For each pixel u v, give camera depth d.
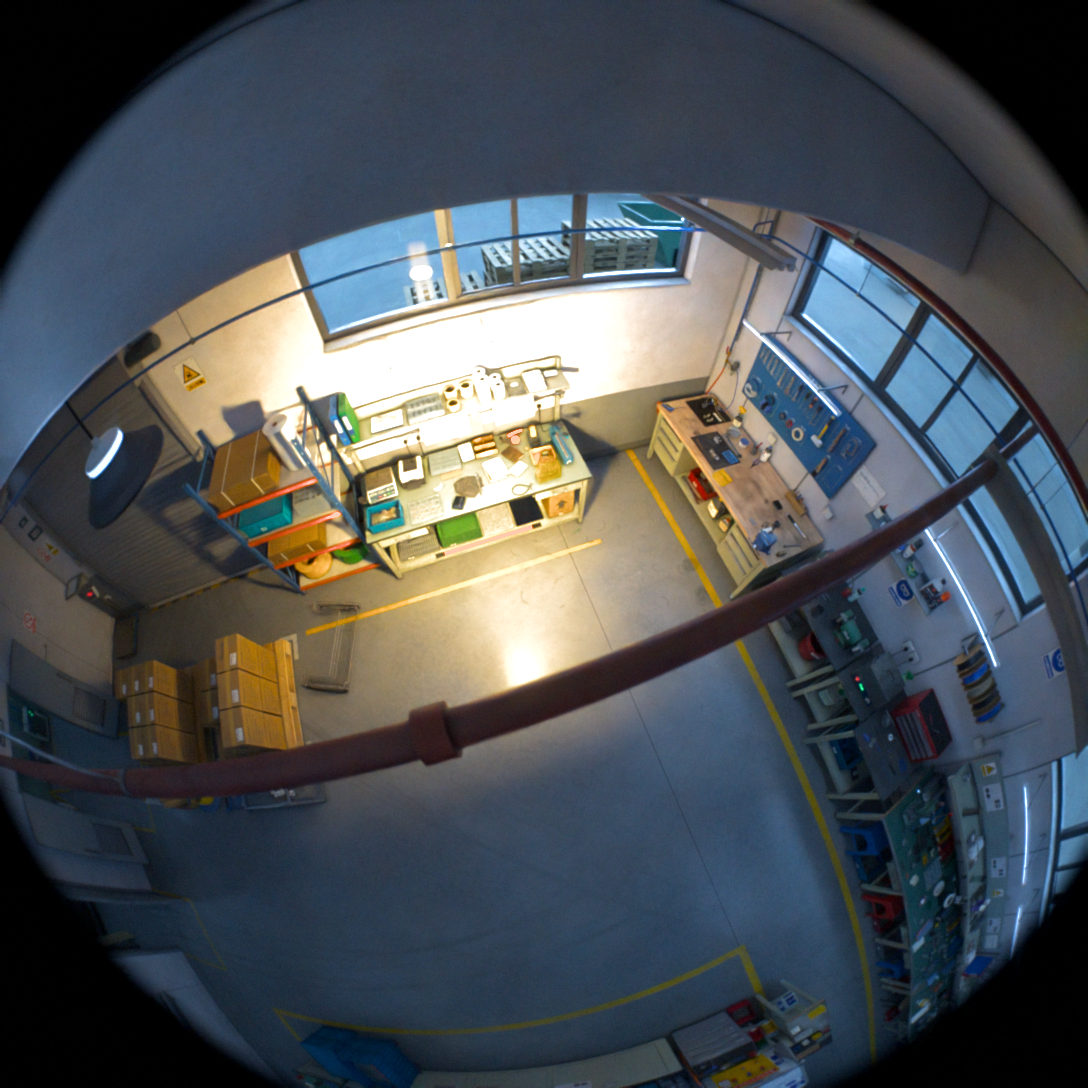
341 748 0.458
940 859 1.617
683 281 2.959
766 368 3.214
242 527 2.682
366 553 3.814
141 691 2.296
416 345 2.687
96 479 0.634
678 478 4.267
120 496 0.682
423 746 0.461
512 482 3.452
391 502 3.201
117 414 1.756
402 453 3.524
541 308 2.801
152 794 0.364
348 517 3.065
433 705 0.505
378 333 2.468
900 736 2.296
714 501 3.883
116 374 1.440
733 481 3.496
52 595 2.055
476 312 2.645
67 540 2.053
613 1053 1.392
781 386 3.122
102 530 2.322
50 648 1.798
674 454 4.081
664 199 1.880
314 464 2.519
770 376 3.205
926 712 2.095
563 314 2.911
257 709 2.609
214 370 2.065
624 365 3.589
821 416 2.808
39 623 1.680
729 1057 0.882
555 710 0.508
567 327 3.030
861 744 2.311
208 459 2.564
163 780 0.377
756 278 2.861
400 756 0.466
